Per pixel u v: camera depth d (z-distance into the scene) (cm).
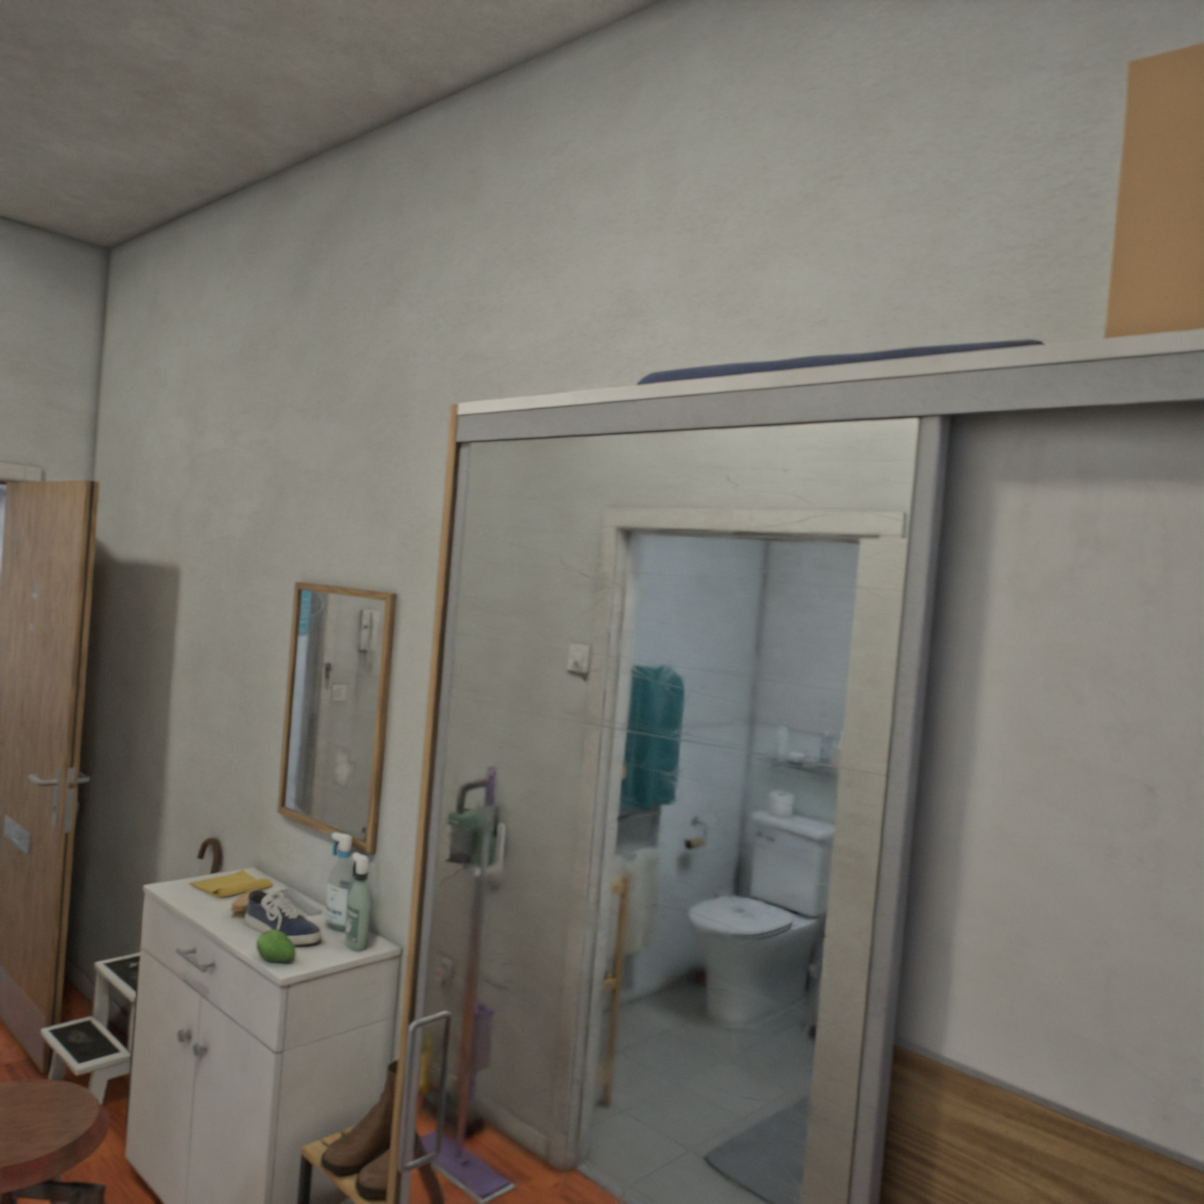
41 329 398.4
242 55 242.9
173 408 363.9
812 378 105.7
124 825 378.5
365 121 273.7
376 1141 227.8
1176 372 81.9
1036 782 92.5
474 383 242.9
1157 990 84.9
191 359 355.0
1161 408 86.6
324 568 287.1
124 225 382.0
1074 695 90.6
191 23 230.0
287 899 257.9
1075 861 89.9
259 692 310.4
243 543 321.9
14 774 369.9
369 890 264.5
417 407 258.9
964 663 97.8
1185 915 83.7
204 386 346.8
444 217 254.3
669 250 201.2
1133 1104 85.8
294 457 301.7
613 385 210.4
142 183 335.5
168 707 355.9
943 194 161.1
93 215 373.3
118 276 406.6
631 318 207.7
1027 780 93.1
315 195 299.7
